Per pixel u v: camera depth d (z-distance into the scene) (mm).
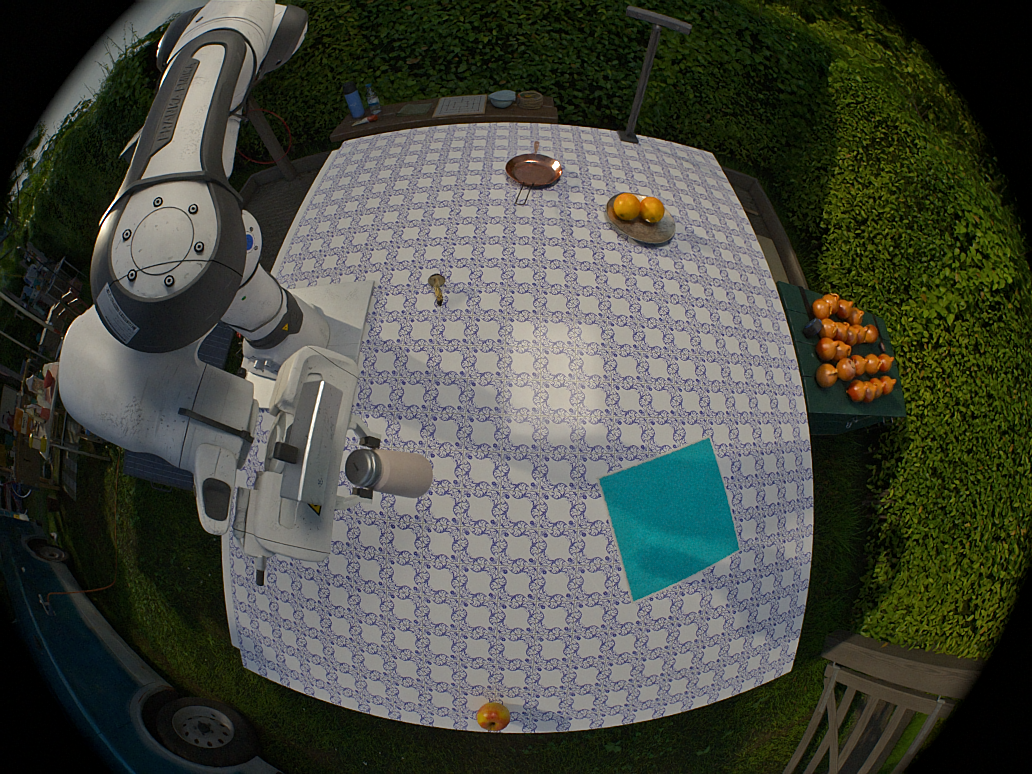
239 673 977
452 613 495
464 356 616
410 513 542
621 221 697
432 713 433
